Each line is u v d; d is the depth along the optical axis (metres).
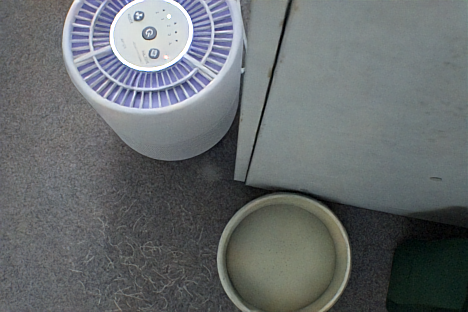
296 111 0.400
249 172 0.724
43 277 0.824
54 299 0.817
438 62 0.258
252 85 0.365
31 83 0.891
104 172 0.860
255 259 0.824
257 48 0.299
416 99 0.318
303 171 0.636
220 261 0.760
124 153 0.866
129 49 0.596
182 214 0.847
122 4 0.609
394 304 0.737
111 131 0.874
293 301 0.811
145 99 0.586
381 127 0.393
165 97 0.587
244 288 0.815
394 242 0.838
